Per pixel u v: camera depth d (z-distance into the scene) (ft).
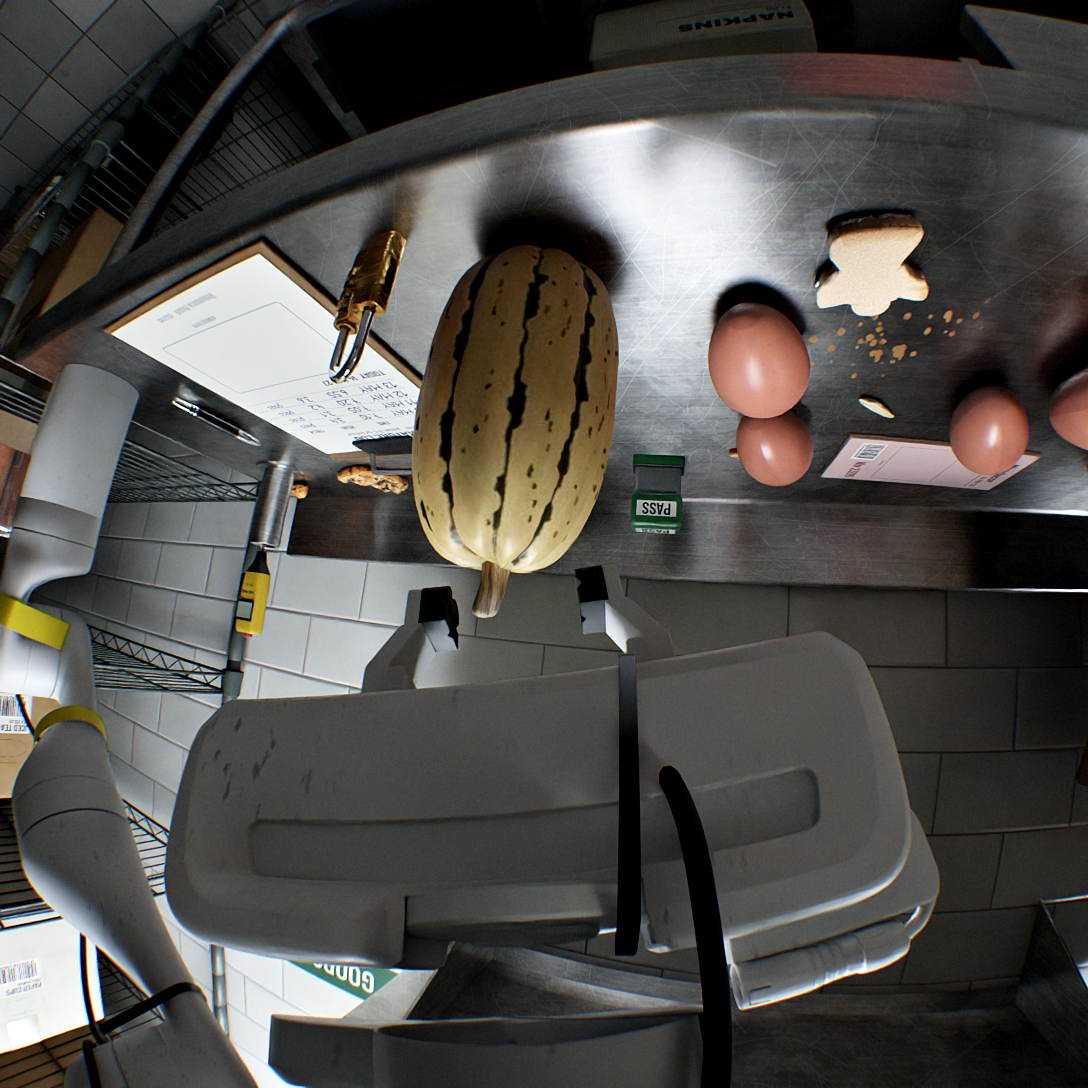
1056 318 0.683
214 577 2.931
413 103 2.403
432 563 2.359
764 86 0.507
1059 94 0.371
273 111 3.031
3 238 3.828
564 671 2.127
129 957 0.672
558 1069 0.197
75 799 0.843
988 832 1.421
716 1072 0.200
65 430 1.242
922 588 1.696
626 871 0.297
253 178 3.703
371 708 0.448
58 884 0.692
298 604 2.652
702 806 0.363
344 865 0.352
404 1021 0.394
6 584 1.098
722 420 1.373
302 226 0.791
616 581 0.566
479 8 1.848
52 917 1.354
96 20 1.887
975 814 1.462
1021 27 0.461
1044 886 1.259
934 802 1.535
